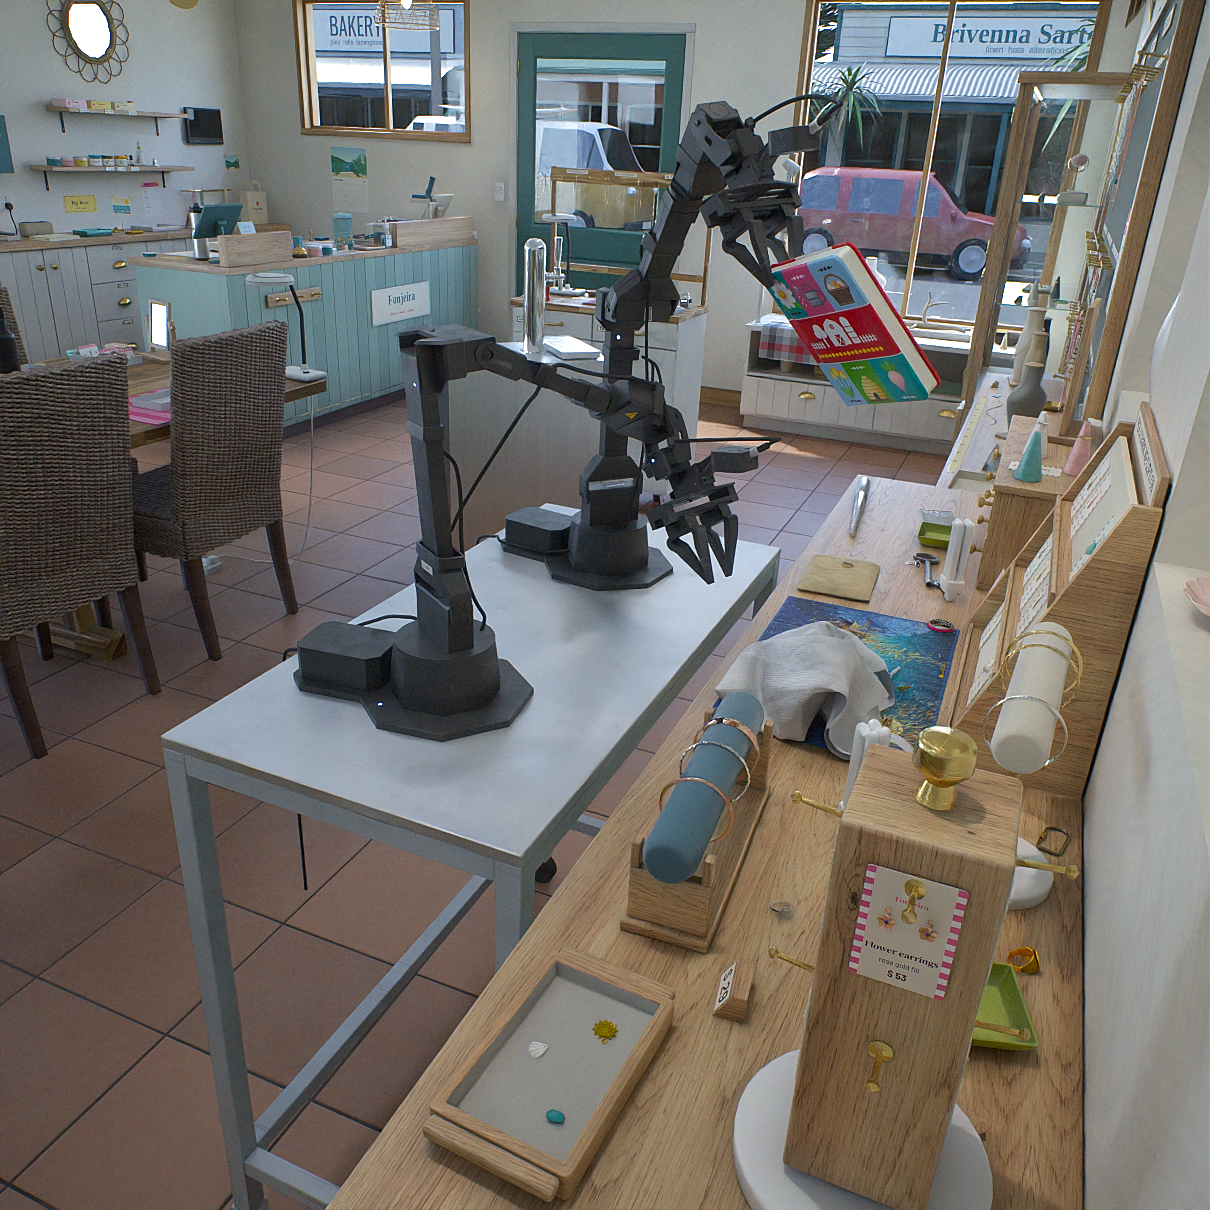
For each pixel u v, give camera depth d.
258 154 7.471
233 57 7.208
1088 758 1.082
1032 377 2.947
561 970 0.820
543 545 1.708
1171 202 1.619
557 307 4.445
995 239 3.871
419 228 6.277
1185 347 1.085
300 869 2.332
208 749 1.148
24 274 5.673
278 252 5.189
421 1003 1.988
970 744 0.548
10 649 2.581
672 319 4.261
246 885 2.274
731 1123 0.716
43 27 5.880
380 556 4.078
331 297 5.638
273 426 3.249
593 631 1.471
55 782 2.594
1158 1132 0.543
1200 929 0.547
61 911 2.174
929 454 5.868
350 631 1.315
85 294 6.056
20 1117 1.722
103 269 6.136
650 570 1.668
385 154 7.072
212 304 5.011
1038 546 1.393
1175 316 1.227
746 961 0.827
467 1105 0.711
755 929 0.896
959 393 5.754
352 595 3.723
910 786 0.577
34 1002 1.947
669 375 4.367
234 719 1.209
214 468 3.048
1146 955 0.658
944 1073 0.579
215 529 3.150
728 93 6.056
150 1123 1.723
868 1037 0.591
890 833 0.538
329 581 3.829
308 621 3.509
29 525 2.518
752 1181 0.655
